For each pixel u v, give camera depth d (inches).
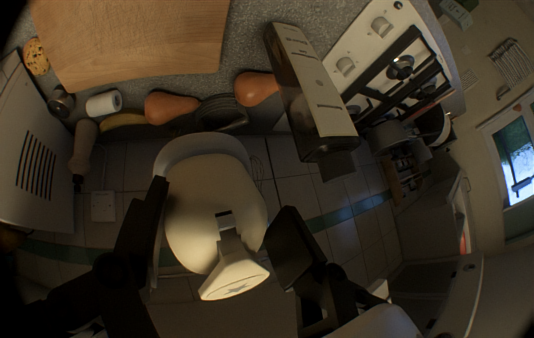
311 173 23.82
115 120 9.56
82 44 3.33
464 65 30.89
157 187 2.06
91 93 6.99
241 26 8.21
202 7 5.71
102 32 3.78
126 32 4.79
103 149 12.23
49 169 4.59
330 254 19.77
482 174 30.27
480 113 29.55
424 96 18.57
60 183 6.00
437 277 13.77
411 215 25.04
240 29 8.40
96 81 6.00
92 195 9.97
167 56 7.57
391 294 16.56
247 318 8.56
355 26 9.16
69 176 7.54
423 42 9.72
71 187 7.69
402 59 12.50
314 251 2.63
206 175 2.83
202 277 12.91
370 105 18.10
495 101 23.22
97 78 5.88
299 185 22.11
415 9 7.21
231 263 2.16
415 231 23.89
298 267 2.68
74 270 5.33
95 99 6.93
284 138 24.19
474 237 27.46
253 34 9.00
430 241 20.77
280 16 8.12
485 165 29.25
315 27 9.29
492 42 16.92
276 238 3.48
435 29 8.68
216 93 13.19
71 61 3.48
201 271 2.98
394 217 28.45
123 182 12.78
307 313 2.22
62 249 5.26
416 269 19.26
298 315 2.22
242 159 4.00
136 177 13.71
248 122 16.66
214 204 2.43
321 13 8.24
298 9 7.81
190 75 10.50
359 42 10.64
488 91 24.95
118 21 3.93
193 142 3.20
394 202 29.96
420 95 18.22
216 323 7.75
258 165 20.76
